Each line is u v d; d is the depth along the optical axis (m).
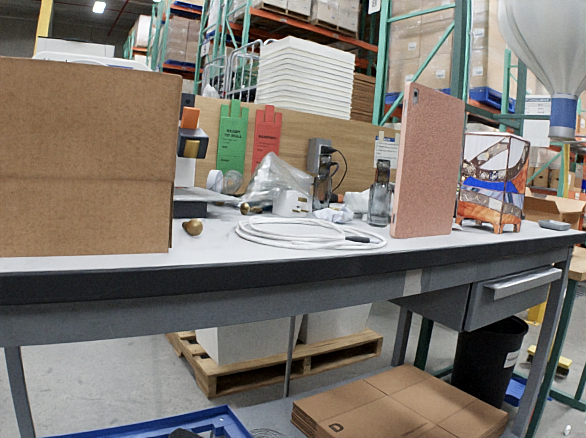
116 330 0.394
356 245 0.556
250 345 1.754
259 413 1.253
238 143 1.127
